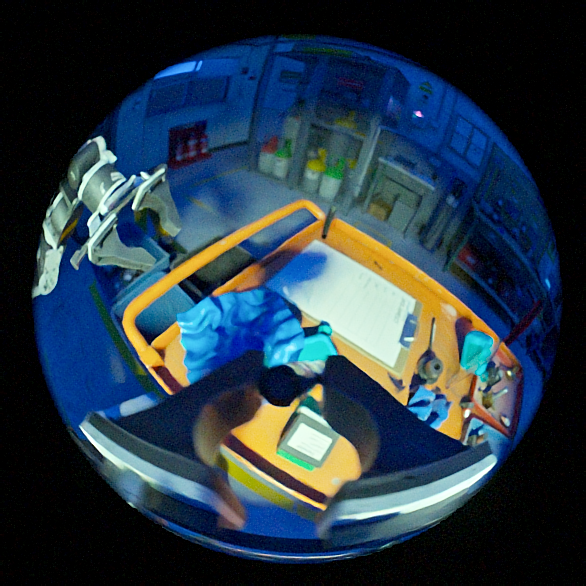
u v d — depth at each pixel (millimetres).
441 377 415
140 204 212
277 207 2319
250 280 481
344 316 464
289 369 73
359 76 1737
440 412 321
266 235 1985
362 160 1957
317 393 360
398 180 2102
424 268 2197
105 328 1136
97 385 892
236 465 888
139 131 1800
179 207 2070
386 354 425
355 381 80
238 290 459
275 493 821
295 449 272
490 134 1185
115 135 1463
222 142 3279
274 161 2551
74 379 821
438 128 1719
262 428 308
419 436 51
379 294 523
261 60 2123
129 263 198
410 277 599
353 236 650
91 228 153
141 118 1636
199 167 2800
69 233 181
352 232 644
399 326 475
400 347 443
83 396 792
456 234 2393
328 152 2511
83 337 1029
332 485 261
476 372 390
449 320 529
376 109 1490
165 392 1036
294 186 2622
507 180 1400
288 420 324
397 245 2341
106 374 962
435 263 2326
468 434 322
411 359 433
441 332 496
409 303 527
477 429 326
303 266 530
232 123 3099
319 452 273
